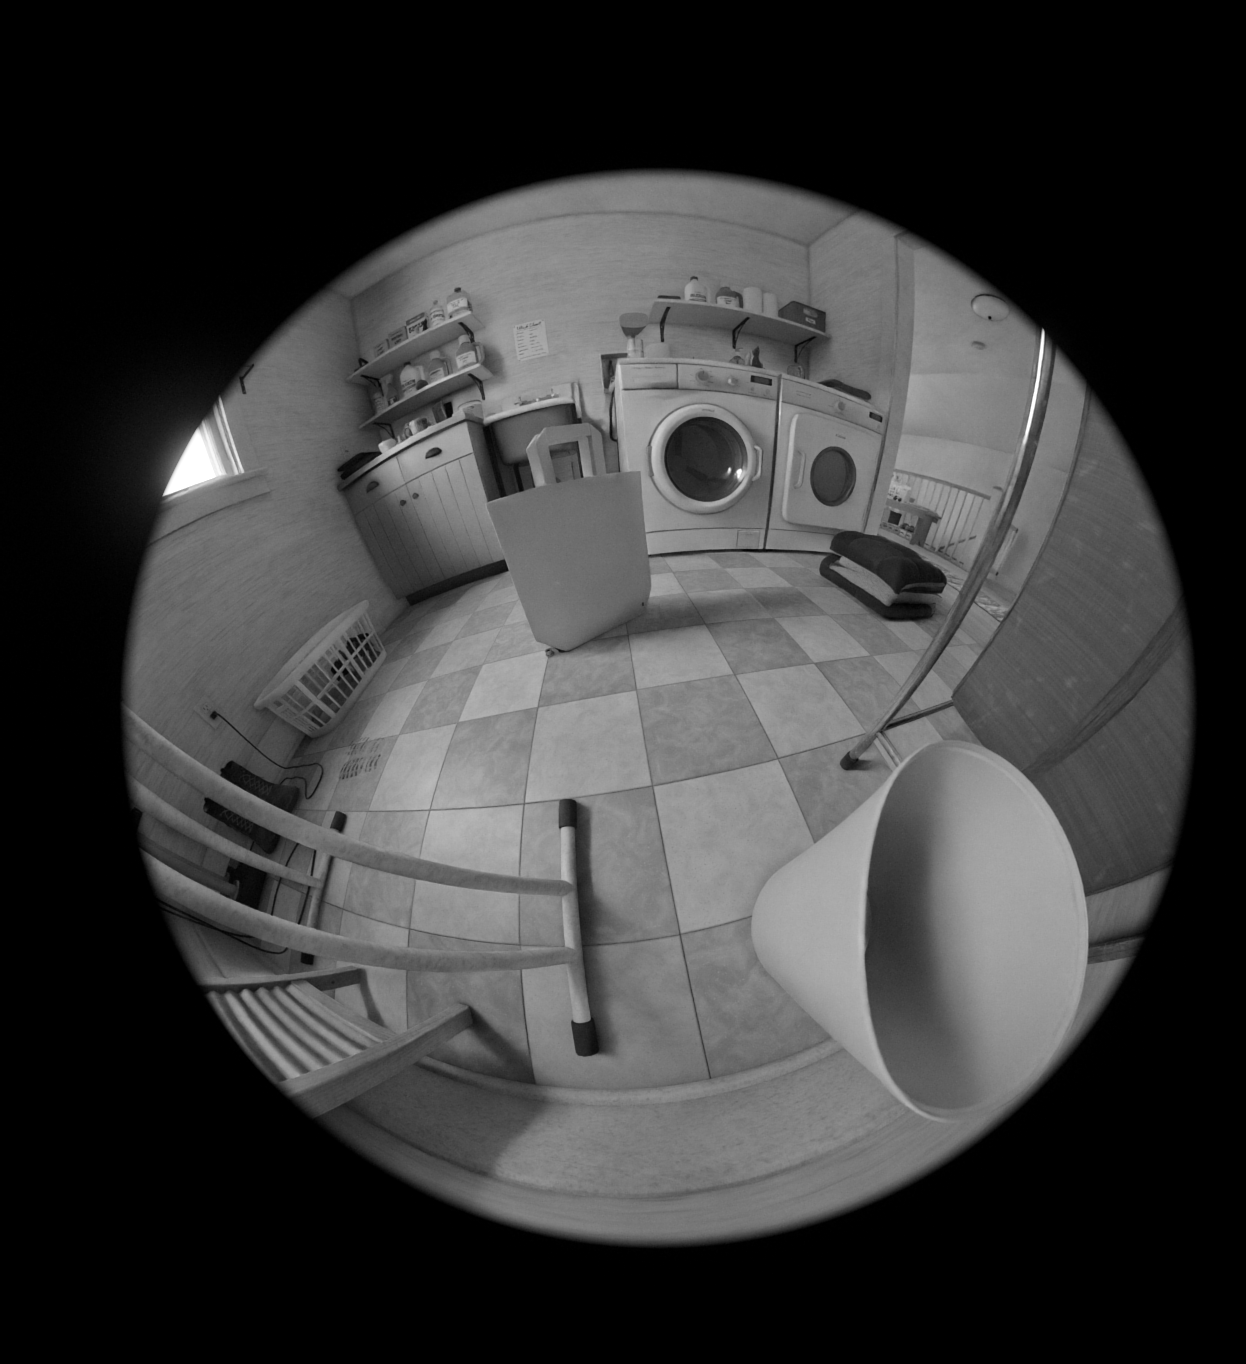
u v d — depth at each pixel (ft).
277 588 1.272
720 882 1.029
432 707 1.918
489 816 1.274
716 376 1.881
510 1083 0.365
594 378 2.887
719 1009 0.656
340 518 2.087
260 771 1.064
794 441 2.510
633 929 0.913
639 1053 0.538
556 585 1.816
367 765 1.505
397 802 1.301
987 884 0.346
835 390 1.855
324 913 0.670
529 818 1.273
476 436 2.463
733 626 2.369
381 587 3.413
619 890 1.031
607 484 1.569
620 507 1.762
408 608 4.153
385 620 3.603
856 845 0.359
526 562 1.597
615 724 1.676
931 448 5.543
